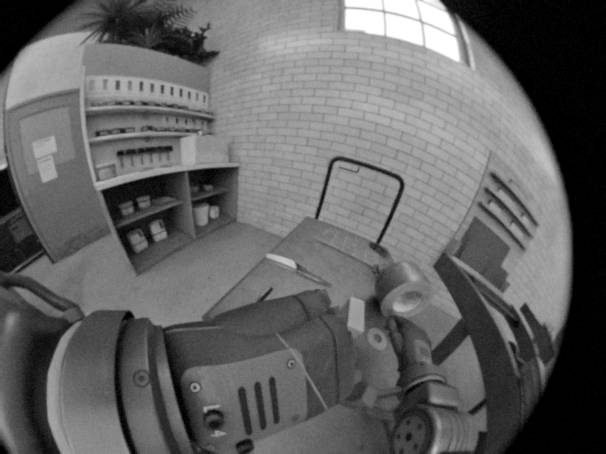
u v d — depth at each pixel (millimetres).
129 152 893
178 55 678
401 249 1045
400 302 263
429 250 856
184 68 743
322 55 491
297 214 1548
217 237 1689
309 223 677
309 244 510
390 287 238
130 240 1130
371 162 875
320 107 828
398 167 757
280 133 1151
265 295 296
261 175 1526
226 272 1236
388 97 483
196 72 866
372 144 789
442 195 602
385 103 529
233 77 937
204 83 1037
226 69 889
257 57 700
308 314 56
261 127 1200
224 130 1411
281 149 1246
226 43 639
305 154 1157
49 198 673
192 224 1435
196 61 890
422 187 699
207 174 1912
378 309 289
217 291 1063
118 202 1065
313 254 461
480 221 395
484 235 389
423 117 406
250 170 1560
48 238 791
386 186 898
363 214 1144
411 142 584
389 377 159
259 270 378
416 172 678
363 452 244
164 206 1173
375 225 1119
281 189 1494
